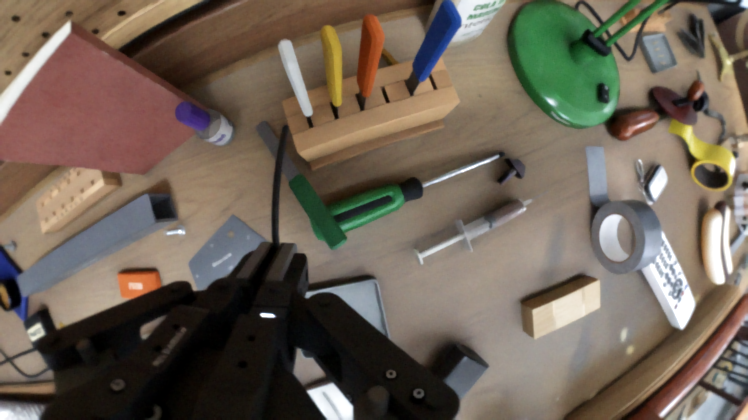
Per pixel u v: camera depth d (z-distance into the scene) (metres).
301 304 0.095
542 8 0.245
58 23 0.096
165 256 0.257
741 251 0.305
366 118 0.204
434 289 0.271
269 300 0.088
